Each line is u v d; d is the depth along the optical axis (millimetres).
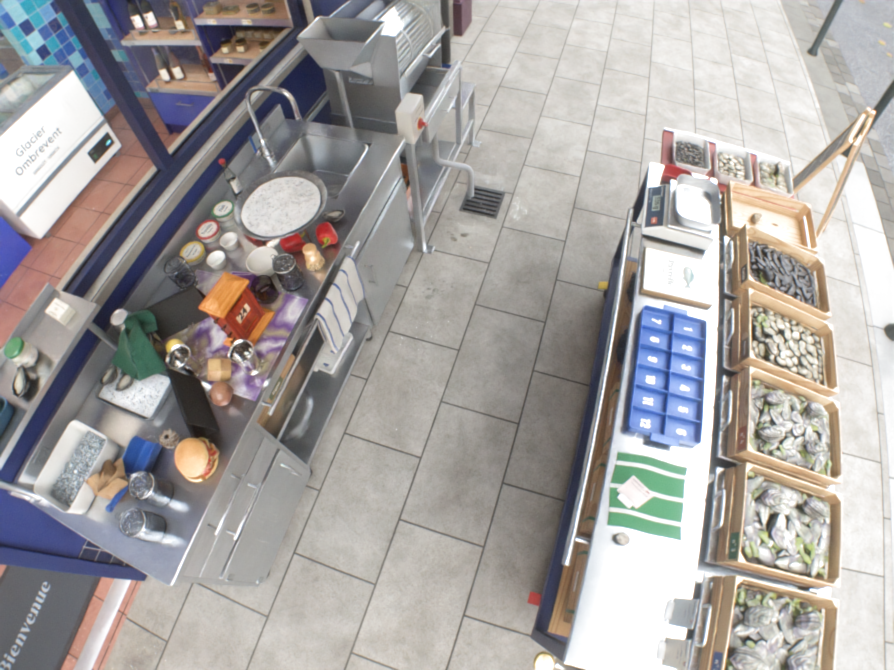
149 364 1444
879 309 2559
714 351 1504
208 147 1789
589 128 3404
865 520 1954
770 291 1526
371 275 2182
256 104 1956
